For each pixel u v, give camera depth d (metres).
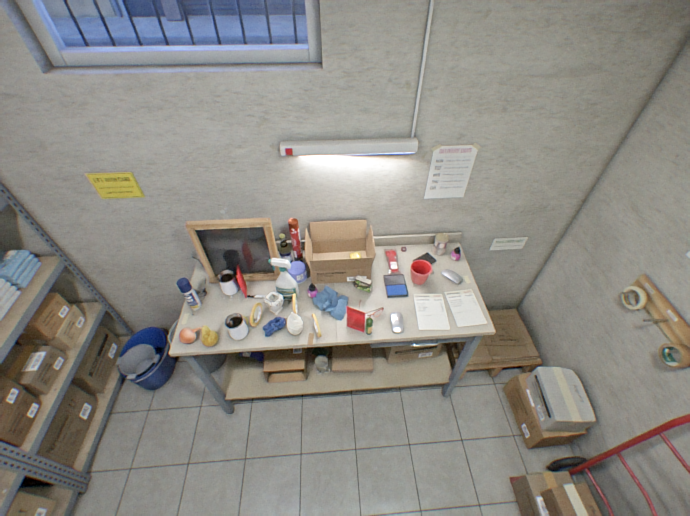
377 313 1.677
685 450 1.402
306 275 1.816
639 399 1.605
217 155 1.513
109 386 2.223
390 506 1.888
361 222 1.832
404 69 1.314
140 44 1.324
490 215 1.908
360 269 1.739
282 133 1.462
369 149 1.495
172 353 1.524
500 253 2.153
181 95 1.318
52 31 1.215
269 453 2.059
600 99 1.464
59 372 1.842
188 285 1.559
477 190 1.772
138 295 2.171
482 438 2.128
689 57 1.308
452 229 1.964
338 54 1.258
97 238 1.804
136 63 1.288
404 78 1.338
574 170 1.727
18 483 1.528
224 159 1.529
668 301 1.435
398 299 1.735
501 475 1.993
